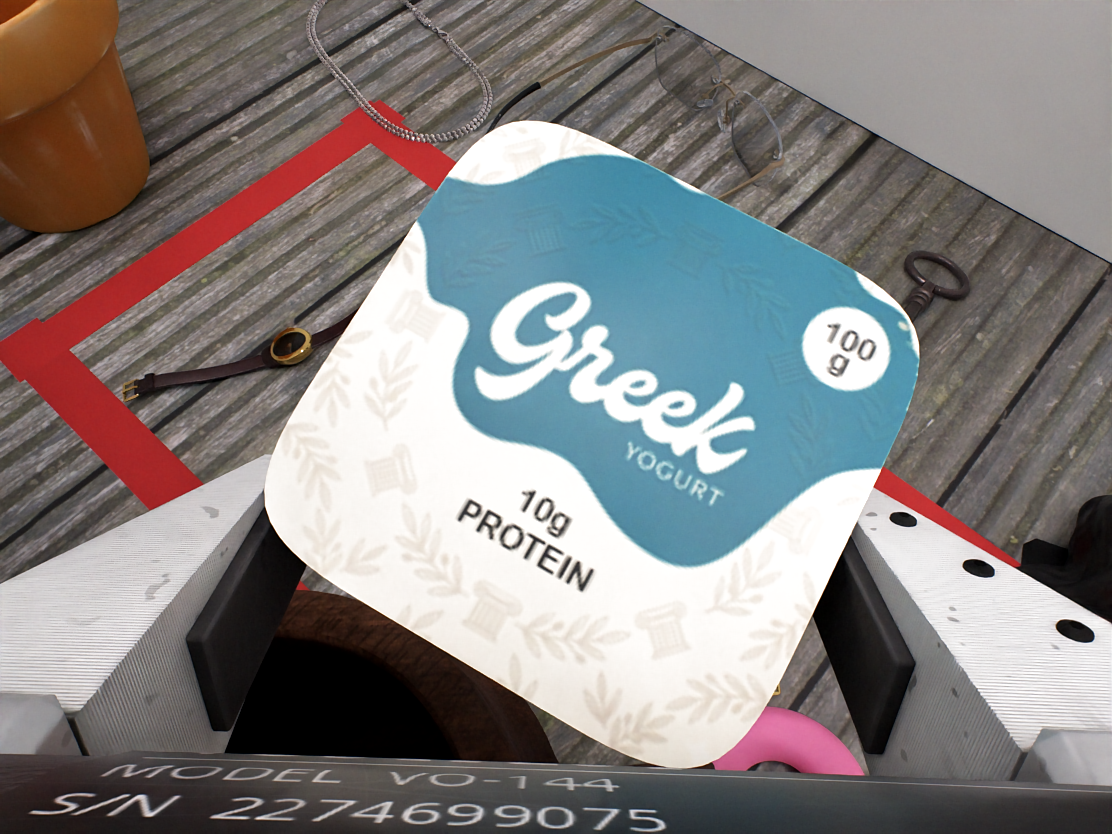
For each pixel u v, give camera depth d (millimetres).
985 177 448
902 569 79
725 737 81
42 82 342
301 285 419
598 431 88
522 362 90
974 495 366
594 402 89
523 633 83
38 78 340
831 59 465
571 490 87
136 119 429
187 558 77
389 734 304
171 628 70
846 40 450
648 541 86
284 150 466
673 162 466
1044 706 60
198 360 396
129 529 82
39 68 338
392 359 90
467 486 87
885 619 77
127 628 66
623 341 90
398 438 88
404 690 286
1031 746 57
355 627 163
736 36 500
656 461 88
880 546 83
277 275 422
